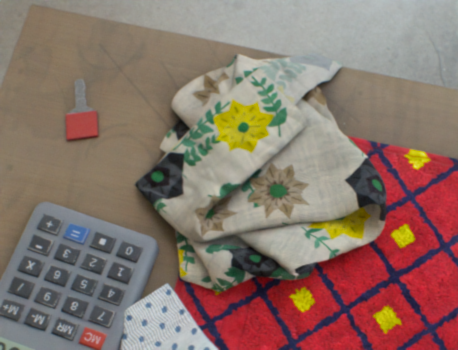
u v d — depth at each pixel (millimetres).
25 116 695
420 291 637
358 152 647
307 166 654
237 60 680
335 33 1757
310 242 626
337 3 1780
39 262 637
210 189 636
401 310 633
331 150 651
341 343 626
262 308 635
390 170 668
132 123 691
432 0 1777
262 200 645
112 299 626
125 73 705
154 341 623
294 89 667
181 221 643
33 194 673
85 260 637
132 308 624
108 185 674
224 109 665
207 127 664
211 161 652
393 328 629
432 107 690
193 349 620
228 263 621
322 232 634
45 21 723
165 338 626
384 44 1747
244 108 665
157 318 629
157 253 651
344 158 647
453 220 654
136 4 1789
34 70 708
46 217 650
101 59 710
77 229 646
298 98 664
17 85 704
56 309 626
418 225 653
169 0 1790
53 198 671
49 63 710
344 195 639
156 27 1770
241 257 626
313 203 643
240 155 646
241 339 628
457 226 652
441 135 682
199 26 1769
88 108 693
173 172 664
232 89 669
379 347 624
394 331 628
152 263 646
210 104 675
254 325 631
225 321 632
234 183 640
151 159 680
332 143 652
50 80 705
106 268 637
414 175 666
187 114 676
